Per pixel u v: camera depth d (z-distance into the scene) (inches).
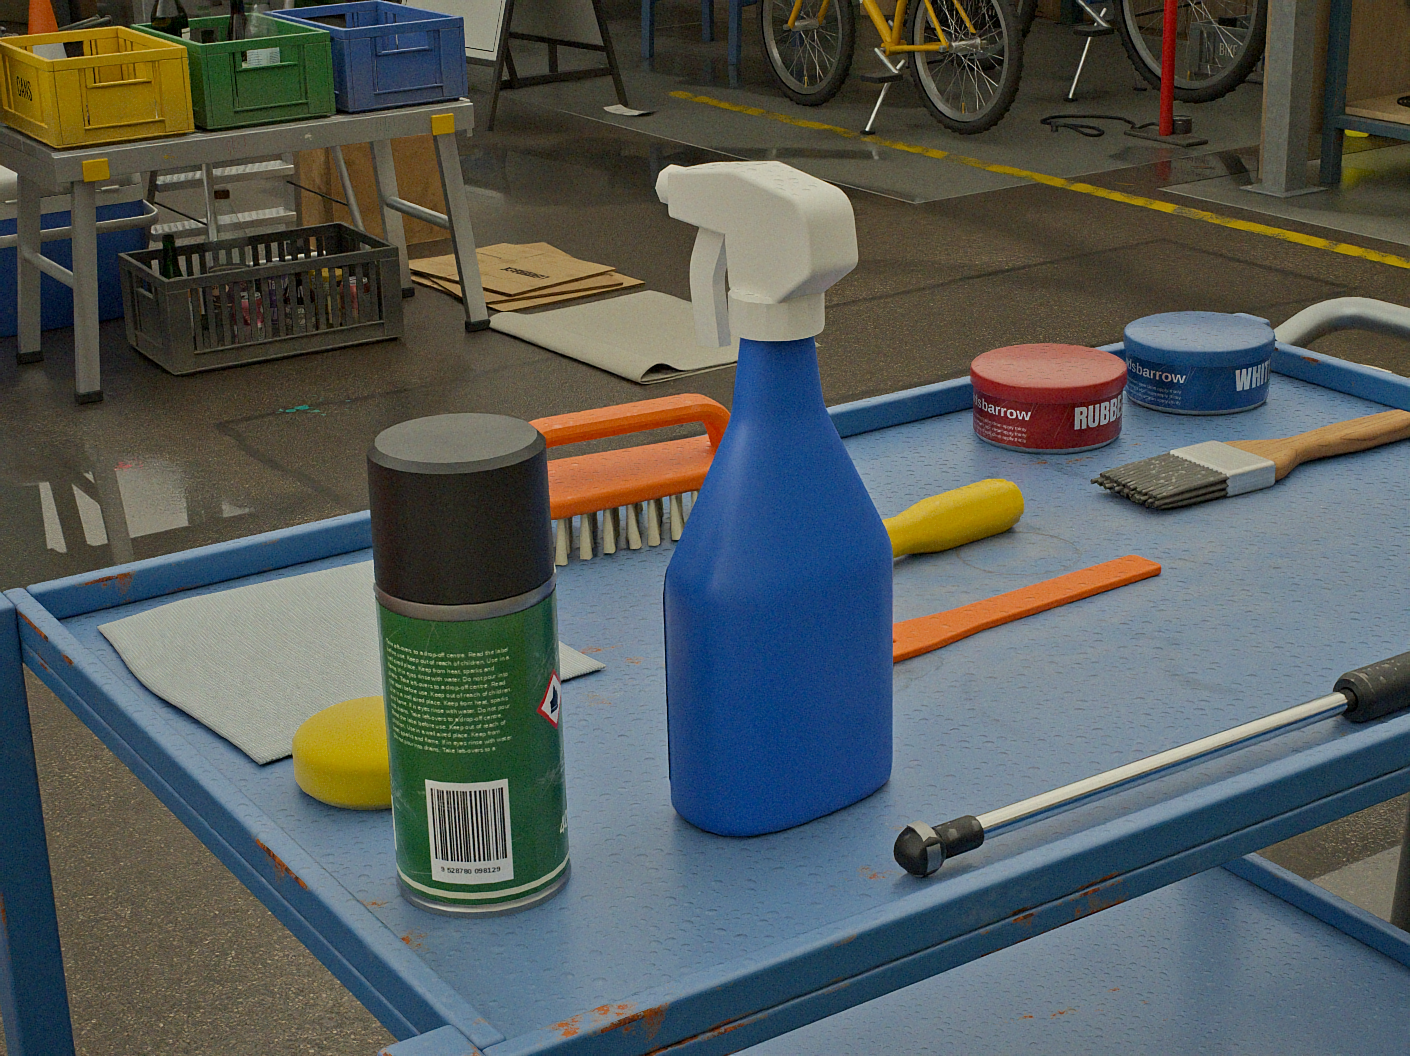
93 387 177.08
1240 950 59.22
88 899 103.84
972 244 219.27
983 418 52.94
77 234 173.74
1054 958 59.07
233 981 96.91
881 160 258.59
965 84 305.35
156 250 190.70
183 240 229.29
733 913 33.14
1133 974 58.25
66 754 118.18
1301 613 43.12
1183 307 195.66
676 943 32.39
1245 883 62.48
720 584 33.88
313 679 41.12
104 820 111.12
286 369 184.55
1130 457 51.94
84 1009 95.13
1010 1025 56.19
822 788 35.54
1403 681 38.58
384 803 36.30
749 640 34.08
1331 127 238.90
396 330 191.46
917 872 33.70
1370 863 104.03
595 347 183.99
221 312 183.48
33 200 184.38
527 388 177.87
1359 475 50.39
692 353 184.95
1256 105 285.30
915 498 49.70
